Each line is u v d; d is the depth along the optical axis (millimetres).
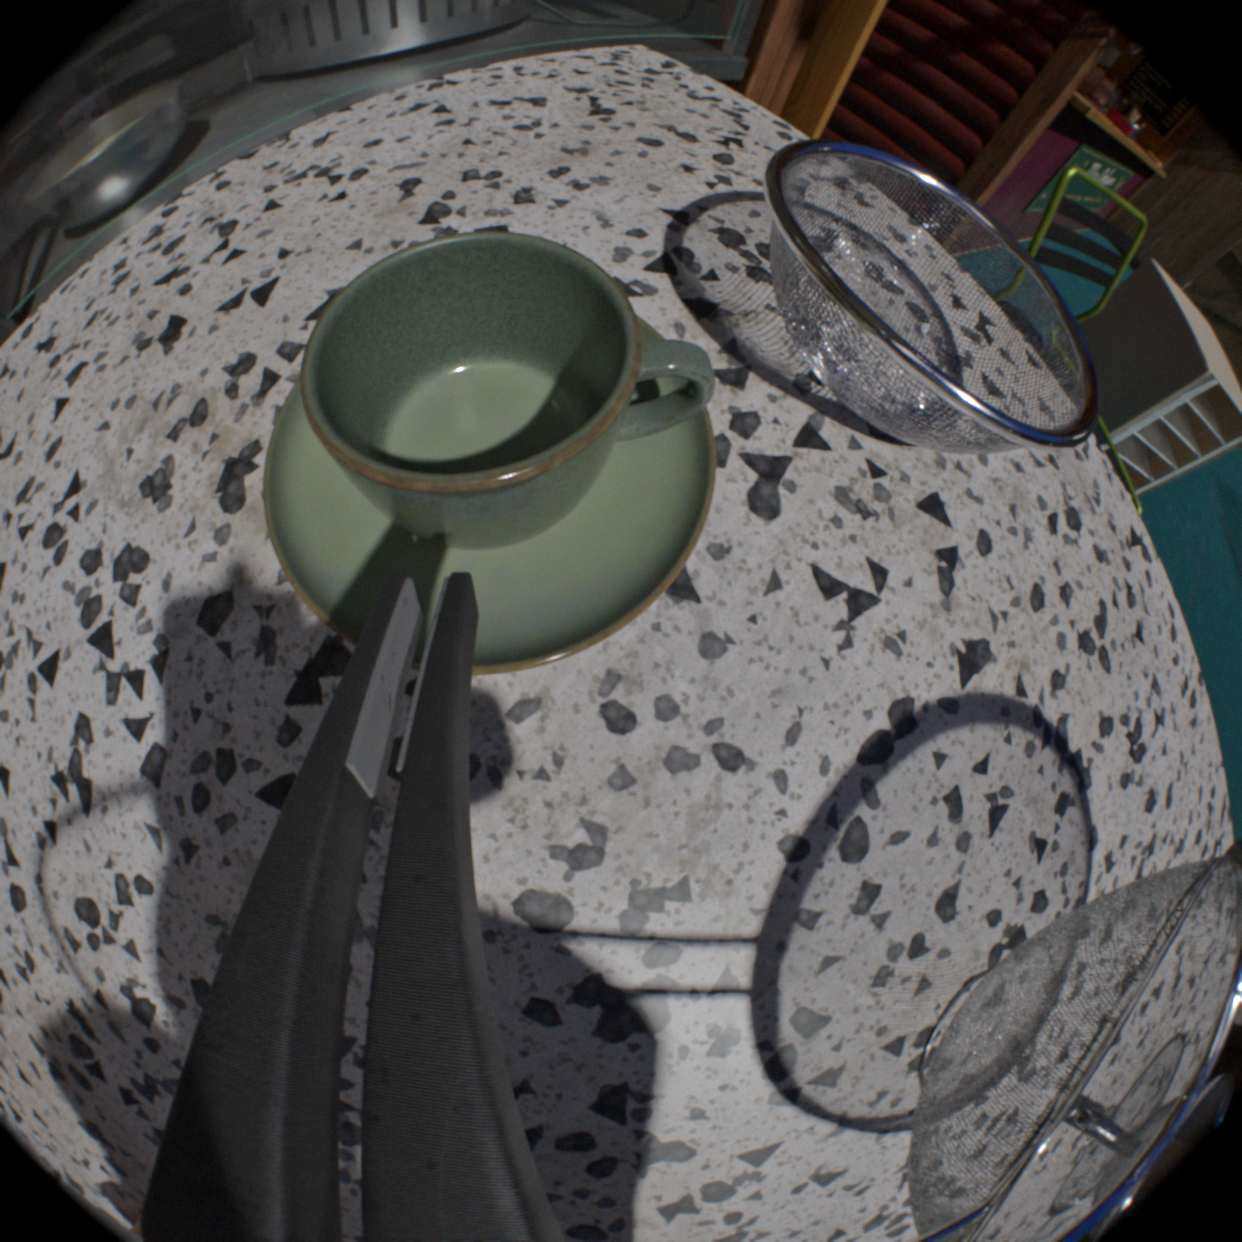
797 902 157
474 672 142
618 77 248
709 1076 140
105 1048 102
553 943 146
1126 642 202
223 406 165
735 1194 127
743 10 311
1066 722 186
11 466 144
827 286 127
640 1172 128
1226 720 1292
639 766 160
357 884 63
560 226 201
